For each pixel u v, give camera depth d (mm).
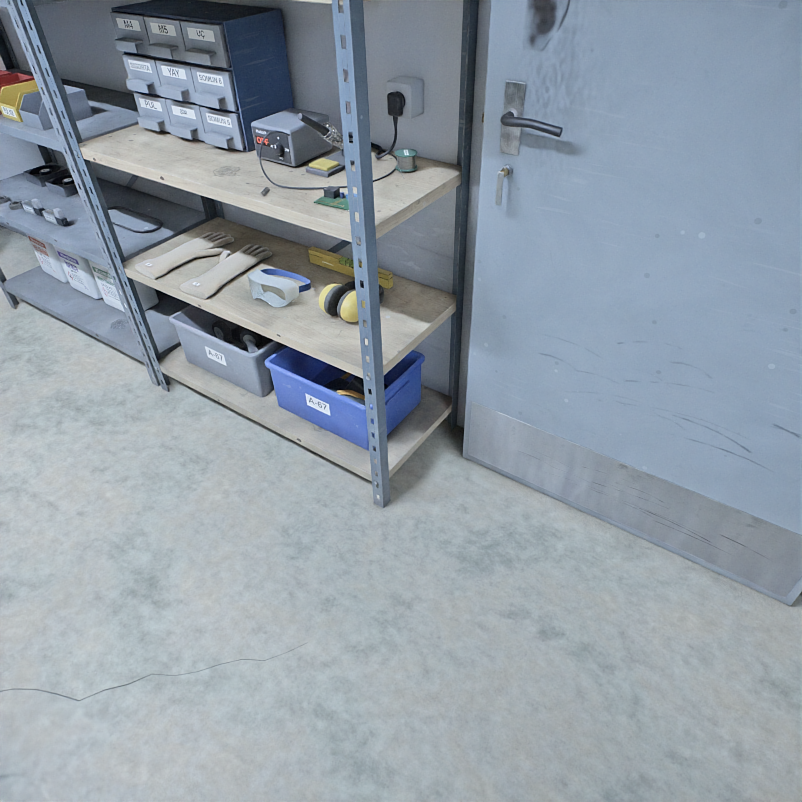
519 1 1076
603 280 1288
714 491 1432
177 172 1463
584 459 1611
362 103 1049
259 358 1872
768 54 921
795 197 1006
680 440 1406
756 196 1037
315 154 1501
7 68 2307
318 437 1820
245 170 1464
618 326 1330
